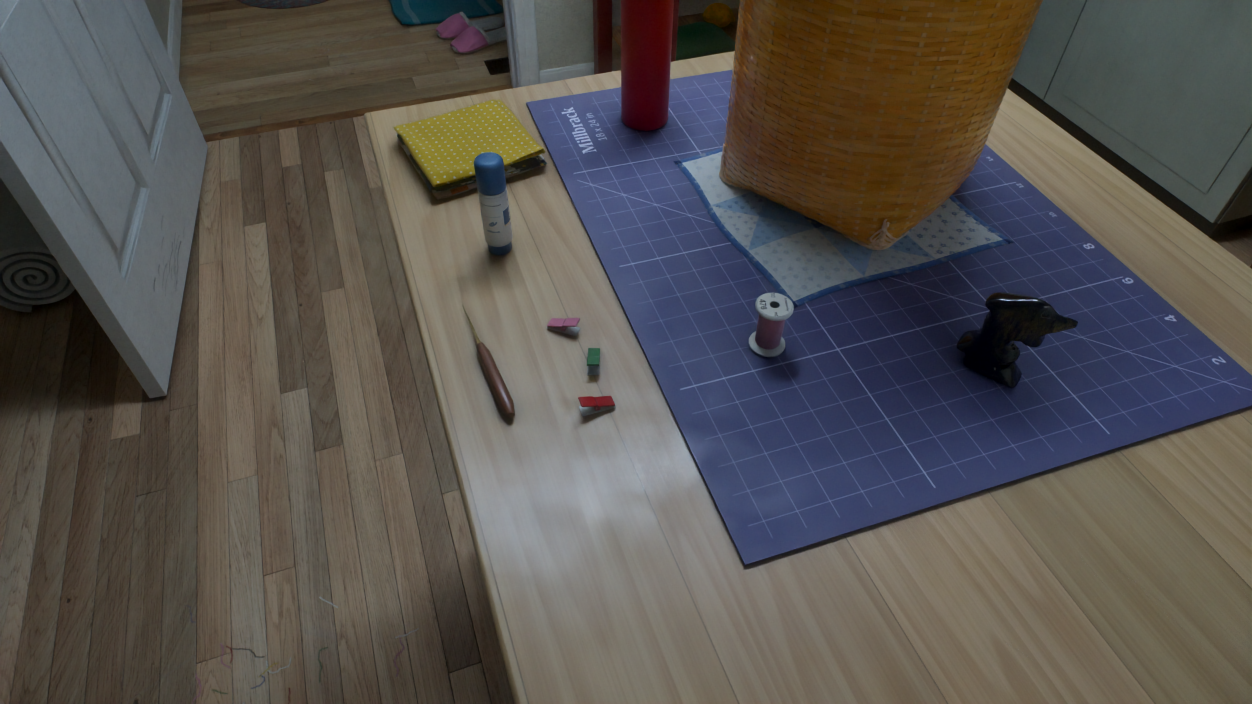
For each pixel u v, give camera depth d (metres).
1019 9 0.598
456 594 1.453
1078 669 0.476
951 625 0.494
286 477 1.621
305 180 2.326
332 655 1.373
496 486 0.559
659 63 0.816
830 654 0.480
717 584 0.511
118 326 1.588
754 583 0.511
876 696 0.464
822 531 0.534
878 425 0.597
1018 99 0.936
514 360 0.641
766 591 0.508
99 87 1.701
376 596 1.448
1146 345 0.658
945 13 0.576
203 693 1.327
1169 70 2.109
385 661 1.368
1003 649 0.484
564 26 2.562
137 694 1.325
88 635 1.392
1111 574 0.519
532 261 0.725
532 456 0.577
